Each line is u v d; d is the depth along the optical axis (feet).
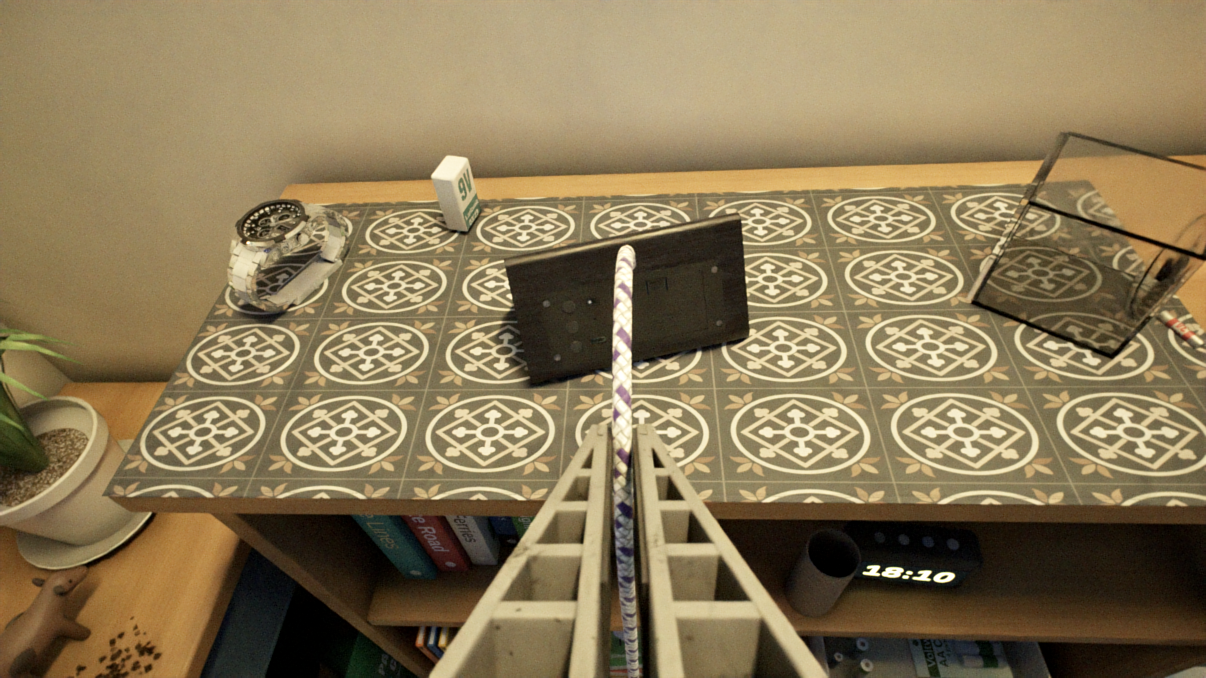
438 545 1.841
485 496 1.043
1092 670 2.295
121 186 1.767
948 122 1.513
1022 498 0.979
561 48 1.413
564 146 1.608
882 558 1.752
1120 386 1.096
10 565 1.977
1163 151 1.549
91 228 1.895
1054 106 1.471
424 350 1.257
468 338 1.269
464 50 1.425
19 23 1.419
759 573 1.935
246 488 1.083
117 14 1.395
